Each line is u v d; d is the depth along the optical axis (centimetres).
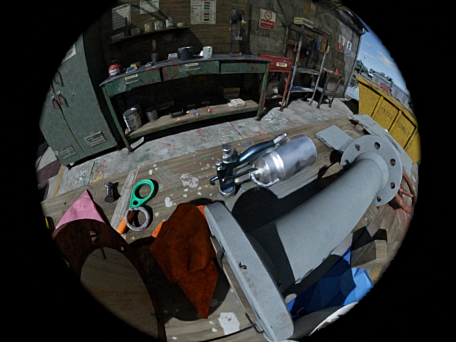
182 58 115.7
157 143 160.3
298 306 15.7
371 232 24.0
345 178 19.9
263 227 16.1
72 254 5.7
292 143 31.7
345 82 317.3
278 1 125.1
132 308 8.4
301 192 34.0
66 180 108.8
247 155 25.6
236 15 110.3
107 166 131.2
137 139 165.1
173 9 100.1
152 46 123.7
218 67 126.4
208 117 168.4
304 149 31.0
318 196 18.3
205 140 166.3
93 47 73.4
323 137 49.5
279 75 223.8
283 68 172.9
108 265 9.8
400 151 44.5
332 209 15.0
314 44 199.7
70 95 75.6
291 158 29.7
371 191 17.1
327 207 15.4
